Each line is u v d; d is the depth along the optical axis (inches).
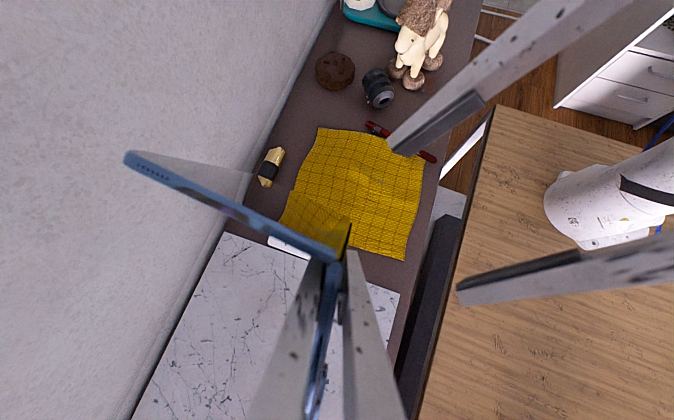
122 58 7.51
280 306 14.51
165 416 12.89
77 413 10.02
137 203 9.59
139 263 10.62
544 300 20.11
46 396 8.57
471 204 22.56
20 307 7.04
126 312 10.79
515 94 57.66
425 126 3.36
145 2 7.62
